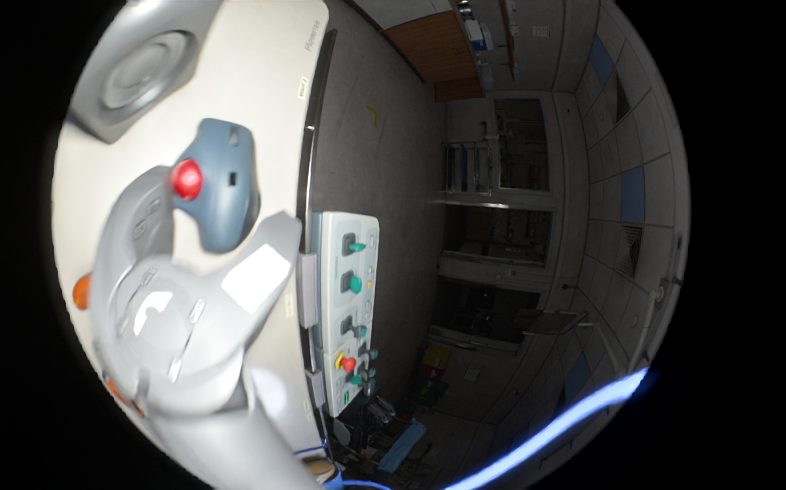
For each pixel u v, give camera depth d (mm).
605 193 1386
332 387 273
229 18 105
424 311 3333
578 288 1884
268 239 88
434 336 3695
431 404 3009
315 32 205
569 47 1025
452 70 2037
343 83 1302
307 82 215
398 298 2323
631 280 567
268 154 191
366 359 389
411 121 2258
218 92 131
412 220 2434
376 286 1879
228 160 124
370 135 1624
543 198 2524
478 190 3000
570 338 1532
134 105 53
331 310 270
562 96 2064
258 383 167
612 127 968
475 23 1248
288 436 179
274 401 180
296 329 230
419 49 1751
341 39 1206
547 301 2304
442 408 3192
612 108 842
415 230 2538
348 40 1268
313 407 278
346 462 1504
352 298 319
